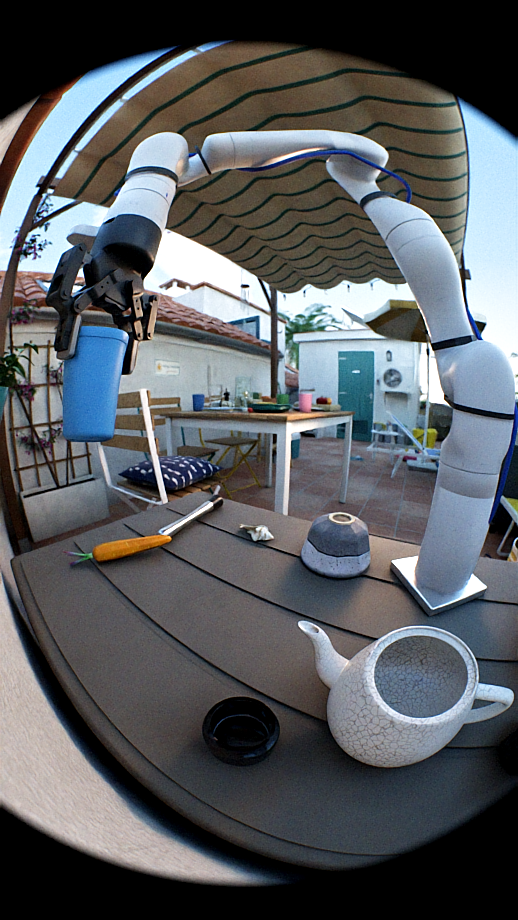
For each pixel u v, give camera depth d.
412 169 0.528
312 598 0.316
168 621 0.272
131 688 0.171
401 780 0.061
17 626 0.227
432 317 0.260
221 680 0.198
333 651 0.175
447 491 0.263
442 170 0.412
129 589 0.322
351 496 2.199
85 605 0.274
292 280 2.421
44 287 1.676
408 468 3.070
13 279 0.783
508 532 0.949
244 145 0.162
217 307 4.175
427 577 0.285
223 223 1.421
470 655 0.110
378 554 0.407
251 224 1.362
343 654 0.219
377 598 0.300
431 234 0.183
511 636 0.156
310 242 1.638
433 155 0.336
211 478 1.159
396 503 1.994
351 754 0.092
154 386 2.160
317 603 0.306
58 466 1.557
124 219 0.161
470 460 0.231
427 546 0.294
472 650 0.169
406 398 4.770
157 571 0.371
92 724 0.121
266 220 1.308
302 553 0.406
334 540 0.356
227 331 2.815
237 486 2.495
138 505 1.987
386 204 0.202
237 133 0.146
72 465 1.625
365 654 0.149
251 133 0.148
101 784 0.059
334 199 1.040
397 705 0.137
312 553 0.380
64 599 0.274
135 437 0.844
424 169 0.476
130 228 0.166
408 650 0.178
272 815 0.055
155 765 0.096
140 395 0.716
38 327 1.217
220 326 3.128
